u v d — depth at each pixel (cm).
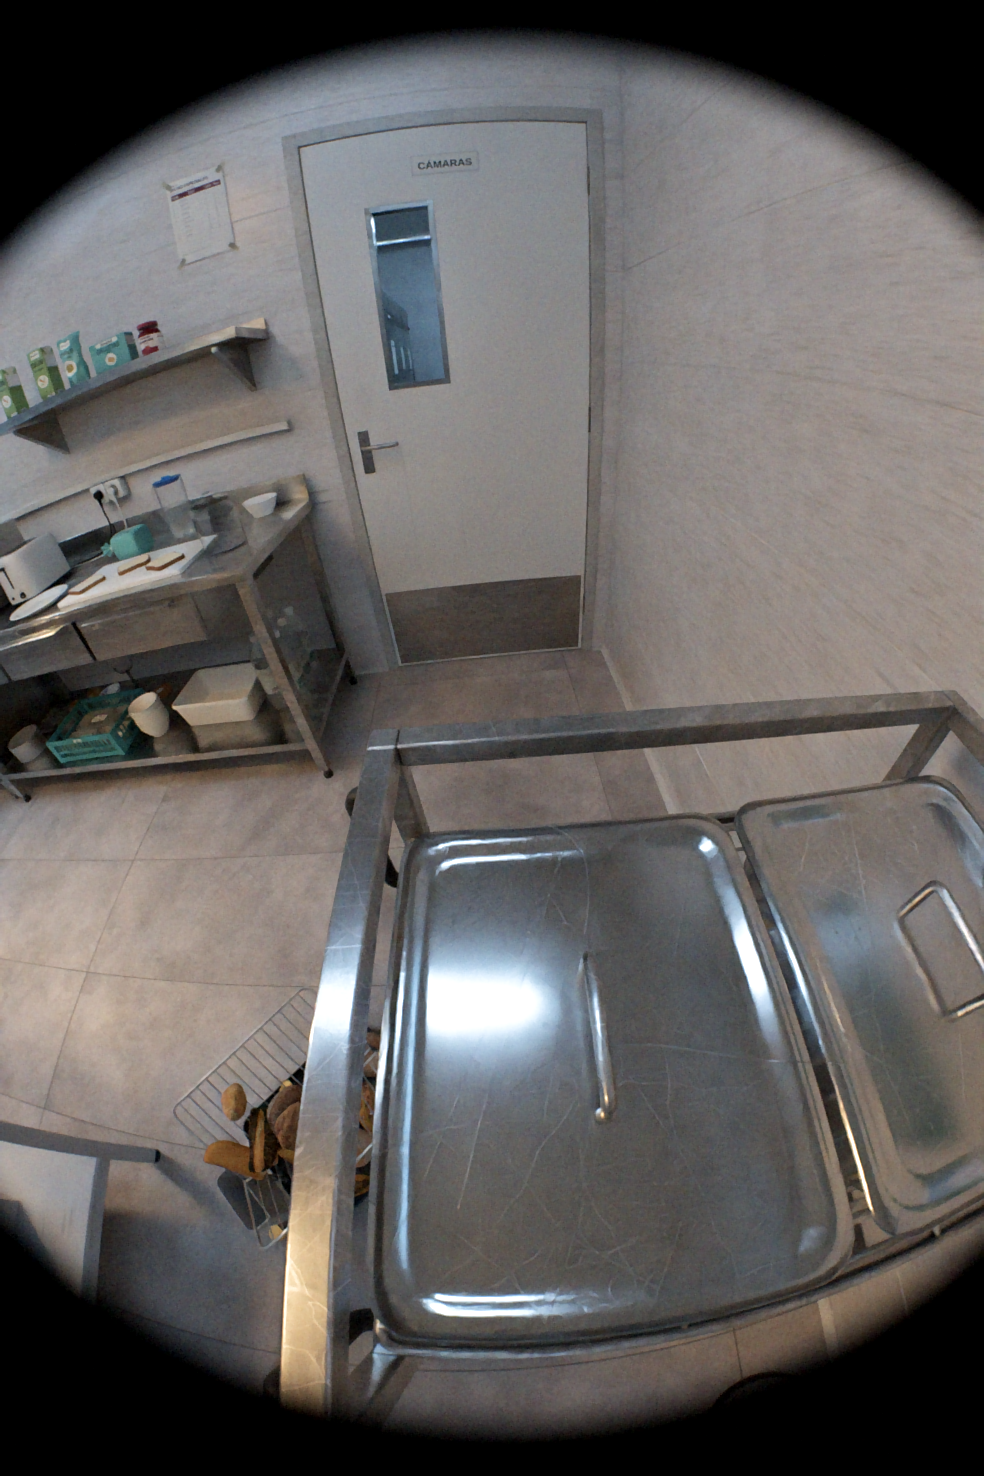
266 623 124.7
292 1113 64.0
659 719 36.6
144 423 130.5
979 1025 20.5
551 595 201.8
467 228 104.1
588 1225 17.2
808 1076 21.0
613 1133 20.7
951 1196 13.7
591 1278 15.2
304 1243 13.3
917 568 46.9
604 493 171.5
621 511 168.0
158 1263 57.4
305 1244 13.3
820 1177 16.8
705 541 106.0
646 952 28.4
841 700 37.1
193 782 172.0
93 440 129.3
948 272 27.6
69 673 199.2
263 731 162.0
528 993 27.1
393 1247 16.4
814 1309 48.4
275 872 140.1
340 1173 15.9
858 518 55.6
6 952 112.1
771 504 76.5
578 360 136.5
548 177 93.4
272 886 136.3
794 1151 18.3
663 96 57.6
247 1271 60.3
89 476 138.2
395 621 204.1
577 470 164.6
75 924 123.1
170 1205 68.2
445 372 136.5
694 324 85.9
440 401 143.5
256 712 168.9
